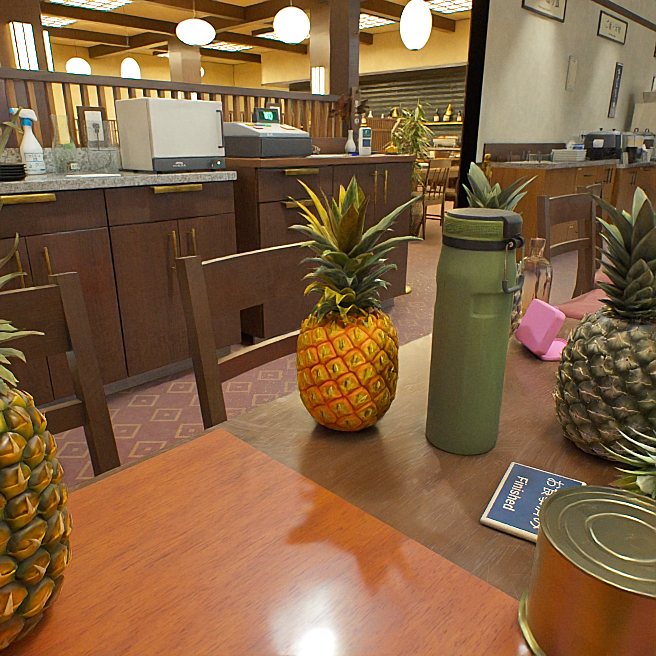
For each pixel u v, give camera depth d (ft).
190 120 7.465
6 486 1.006
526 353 2.745
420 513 1.565
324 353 1.825
